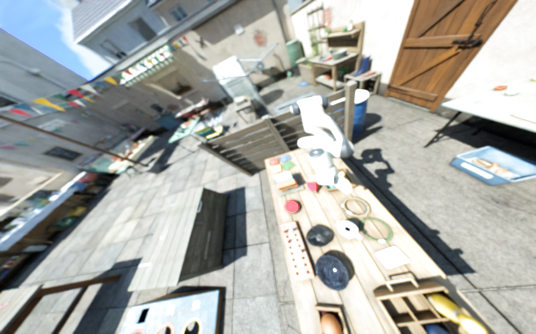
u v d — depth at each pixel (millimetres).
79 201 4251
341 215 820
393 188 1389
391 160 1600
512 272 832
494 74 1206
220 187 2404
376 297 518
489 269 869
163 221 1580
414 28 1569
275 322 1050
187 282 1494
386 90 2357
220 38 4396
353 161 1779
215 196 1900
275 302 1127
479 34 1168
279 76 5674
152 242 1416
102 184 4672
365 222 753
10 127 3820
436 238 1044
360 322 535
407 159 1539
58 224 3563
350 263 688
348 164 1775
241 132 1478
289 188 1039
